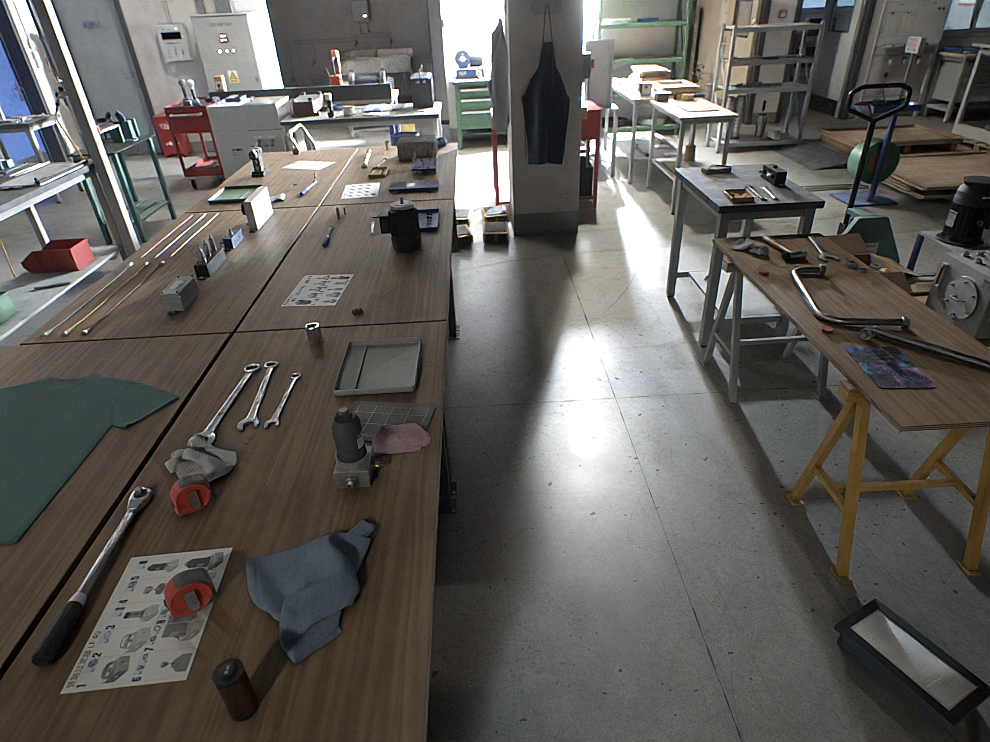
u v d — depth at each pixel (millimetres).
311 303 2351
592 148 7429
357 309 2259
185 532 1360
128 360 2032
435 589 2237
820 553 2305
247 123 6320
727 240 3105
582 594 2193
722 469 2721
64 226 6173
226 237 2899
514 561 2332
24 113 7959
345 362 1952
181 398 1823
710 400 3171
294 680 1054
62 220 6352
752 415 3047
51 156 8367
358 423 1409
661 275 4544
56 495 1481
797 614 2089
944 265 3501
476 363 3580
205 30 7857
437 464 1521
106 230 5581
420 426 1635
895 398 1901
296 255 2800
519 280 4572
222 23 7825
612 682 1912
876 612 1990
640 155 6672
